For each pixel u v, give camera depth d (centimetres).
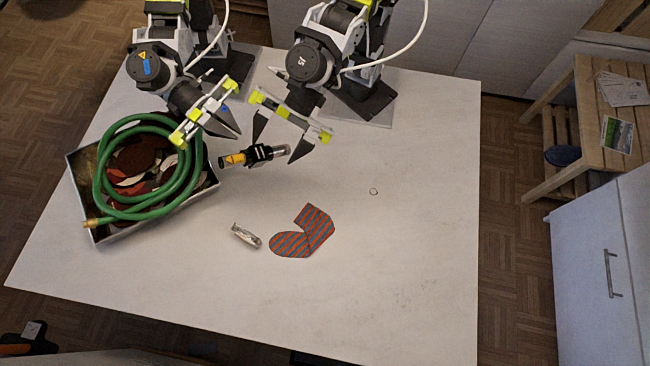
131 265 83.3
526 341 146.0
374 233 86.6
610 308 117.2
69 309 150.2
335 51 55.6
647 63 151.5
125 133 89.1
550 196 159.6
